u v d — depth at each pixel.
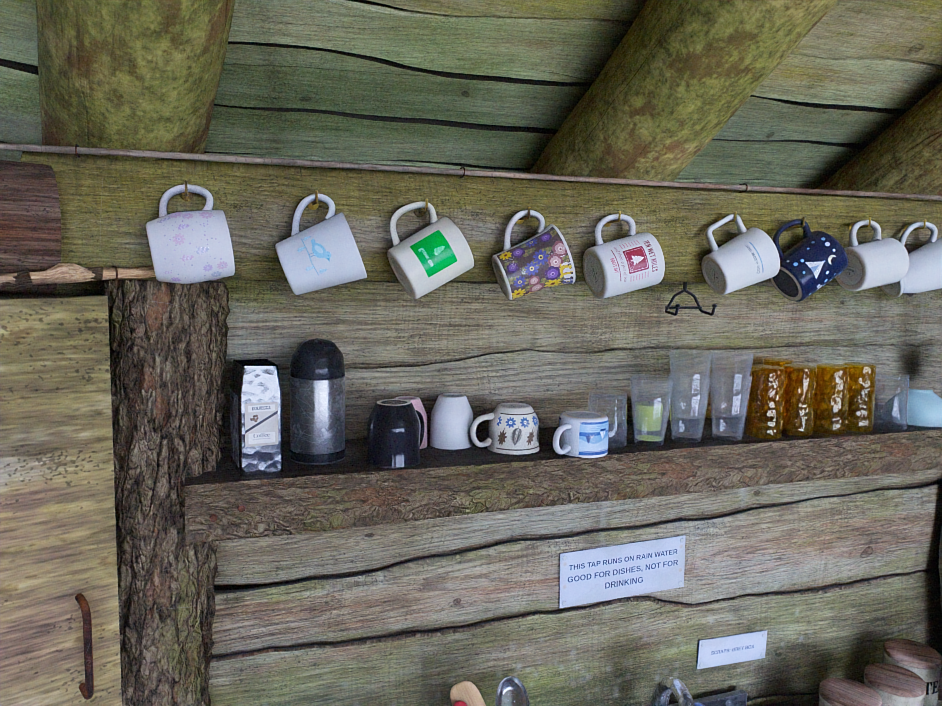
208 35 0.798
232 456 1.059
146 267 0.919
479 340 1.297
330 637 1.269
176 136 0.904
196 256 0.859
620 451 1.187
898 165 1.453
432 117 1.269
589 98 1.175
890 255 1.232
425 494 1.060
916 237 1.347
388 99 1.211
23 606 0.820
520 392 1.334
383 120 1.259
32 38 0.968
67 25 0.756
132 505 0.973
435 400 1.282
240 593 1.217
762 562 1.570
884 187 1.494
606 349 1.414
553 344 1.348
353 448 1.172
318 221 0.984
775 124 1.462
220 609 1.199
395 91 1.196
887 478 1.668
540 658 1.414
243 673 1.226
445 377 1.287
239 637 1.213
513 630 1.392
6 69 1.000
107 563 0.873
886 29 1.257
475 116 1.286
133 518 0.975
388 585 1.293
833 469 1.324
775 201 1.233
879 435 1.354
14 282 0.830
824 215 1.270
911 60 1.355
